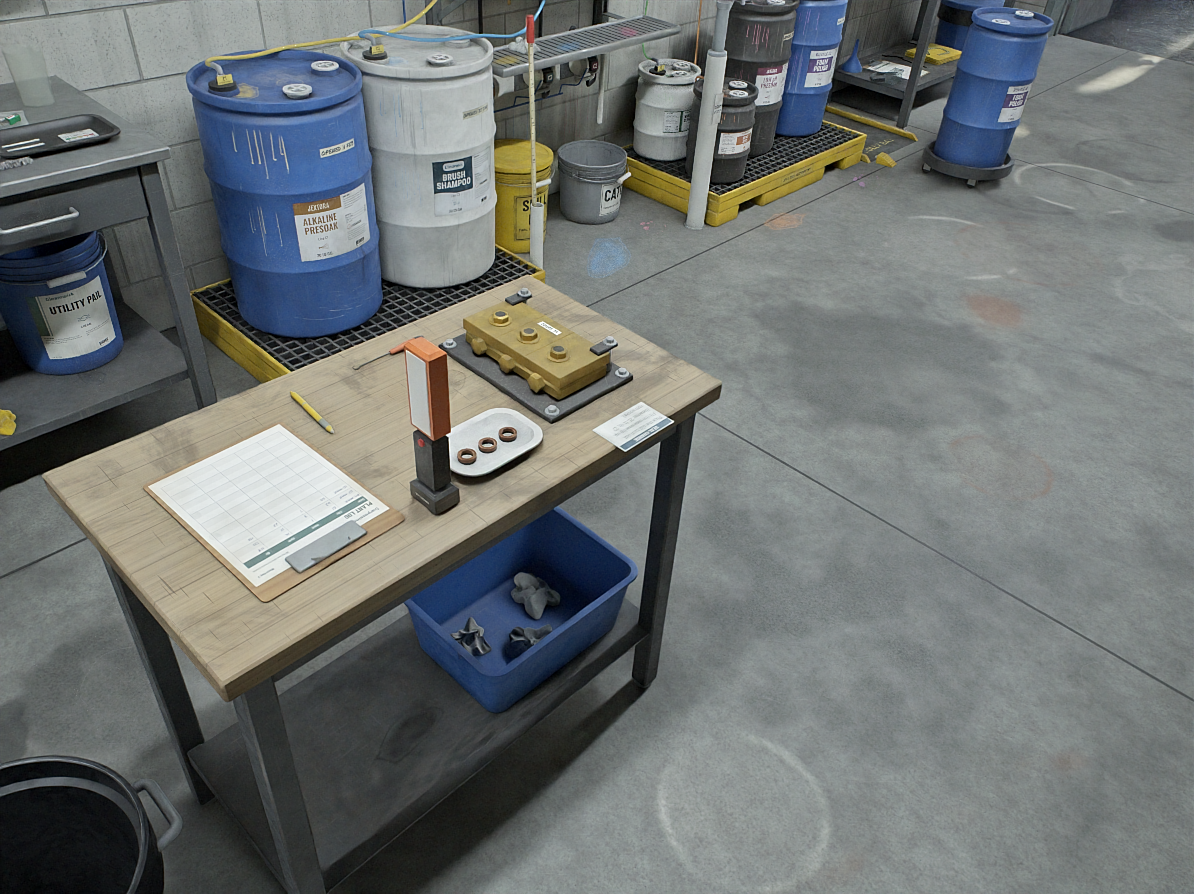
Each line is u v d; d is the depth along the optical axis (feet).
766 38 13.335
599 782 6.531
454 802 6.359
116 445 4.732
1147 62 21.194
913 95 16.748
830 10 14.043
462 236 10.482
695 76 13.477
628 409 5.199
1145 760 6.934
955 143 14.906
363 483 4.606
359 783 5.717
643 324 11.361
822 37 14.257
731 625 7.706
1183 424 10.302
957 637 7.744
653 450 9.454
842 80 17.523
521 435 4.937
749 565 8.257
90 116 7.725
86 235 8.698
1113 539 8.787
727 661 7.414
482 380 5.349
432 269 10.586
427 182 9.940
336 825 5.504
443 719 6.097
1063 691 7.377
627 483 9.033
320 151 8.698
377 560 4.207
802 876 6.094
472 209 10.387
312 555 4.170
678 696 7.128
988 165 14.956
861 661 7.490
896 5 18.745
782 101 14.355
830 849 6.248
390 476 4.657
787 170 14.219
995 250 13.445
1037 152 16.562
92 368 8.769
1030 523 8.898
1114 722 7.179
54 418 8.198
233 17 9.589
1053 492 9.276
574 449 4.903
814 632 7.697
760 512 8.810
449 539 4.334
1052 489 9.311
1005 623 7.894
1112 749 6.990
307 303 9.538
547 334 5.391
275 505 4.434
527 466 4.774
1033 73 14.223
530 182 11.994
